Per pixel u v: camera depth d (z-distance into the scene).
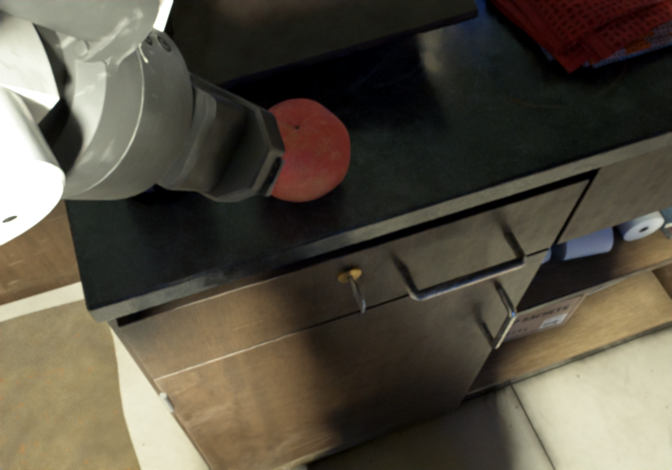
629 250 1.154
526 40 0.689
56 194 0.213
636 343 1.507
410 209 0.587
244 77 0.622
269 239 0.570
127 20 0.232
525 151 0.618
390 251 0.649
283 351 0.768
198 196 0.592
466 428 1.411
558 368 1.477
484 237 0.698
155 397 1.440
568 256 1.106
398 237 0.635
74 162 0.249
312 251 0.585
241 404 0.869
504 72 0.667
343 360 0.865
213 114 0.323
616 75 0.666
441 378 1.106
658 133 0.631
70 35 0.228
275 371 0.812
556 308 1.312
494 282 0.819
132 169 0.284
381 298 0.738
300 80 0.661
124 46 0.242
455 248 0.696
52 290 1.431
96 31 0.227
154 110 0.277
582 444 1.395
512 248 0.704
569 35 0.650
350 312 0.741
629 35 0.649
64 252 1.335
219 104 0.327
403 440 1.398
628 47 0.665
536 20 0.675
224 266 0.558
